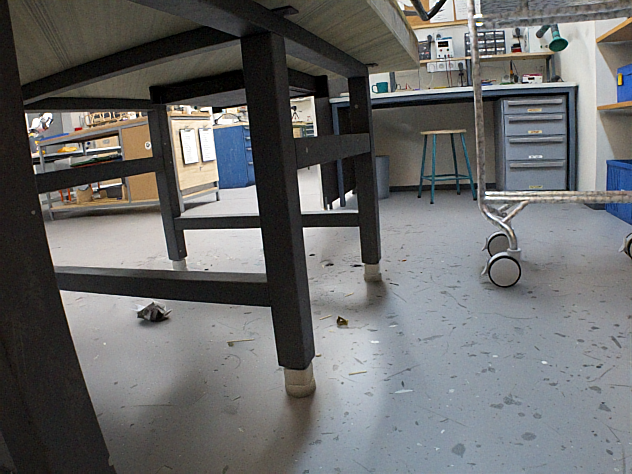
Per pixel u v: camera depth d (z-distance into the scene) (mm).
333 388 856
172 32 723
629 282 1189
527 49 2837
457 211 2553
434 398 781
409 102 3354
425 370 883
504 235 1518
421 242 1920
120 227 3204
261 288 799
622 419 629
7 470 326
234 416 787
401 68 1429
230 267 1812
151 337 1172
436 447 647
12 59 264
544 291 1214
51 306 303
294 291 775
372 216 1410
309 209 3119
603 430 613
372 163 1367
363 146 1263
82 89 1115
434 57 3244
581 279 1266
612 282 1207
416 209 2736
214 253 2082
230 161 5226
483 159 1312
